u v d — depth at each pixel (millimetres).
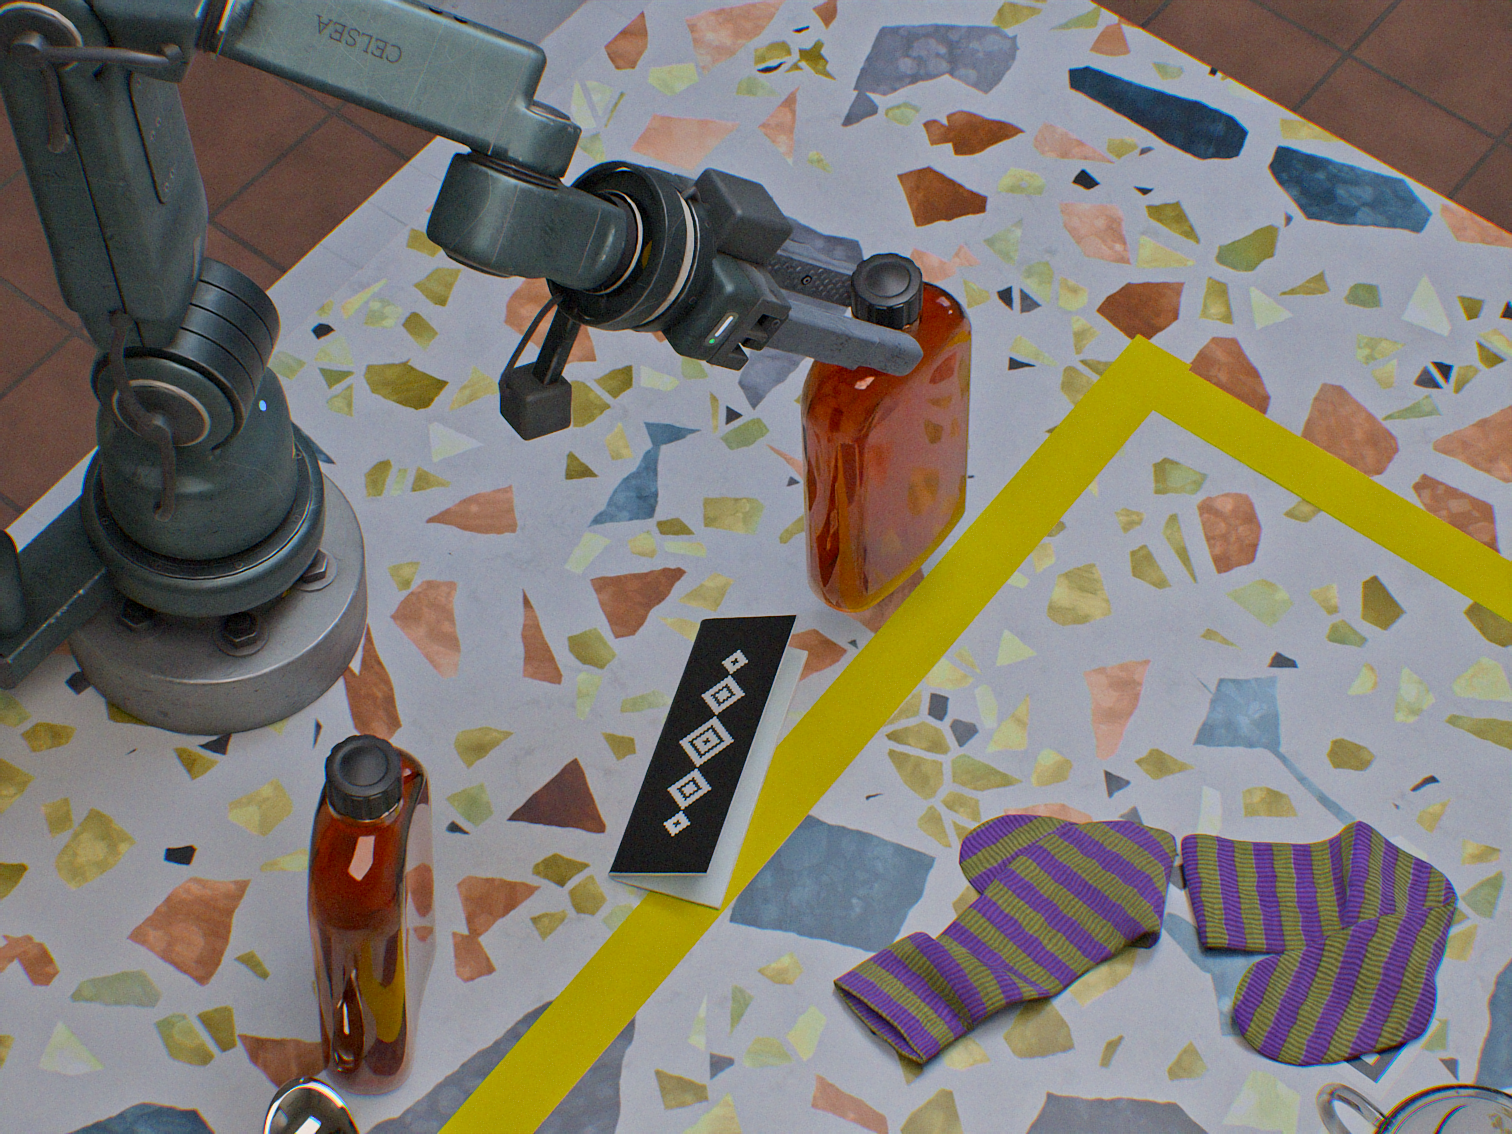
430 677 1733
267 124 2883
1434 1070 1636
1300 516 1818
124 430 1583
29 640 1627
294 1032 1617
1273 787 1722
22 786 1685
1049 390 1857
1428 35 3011
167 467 1574
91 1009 1618
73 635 1700
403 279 1877
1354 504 1824
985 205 1928
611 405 1836
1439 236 1933
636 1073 1615
